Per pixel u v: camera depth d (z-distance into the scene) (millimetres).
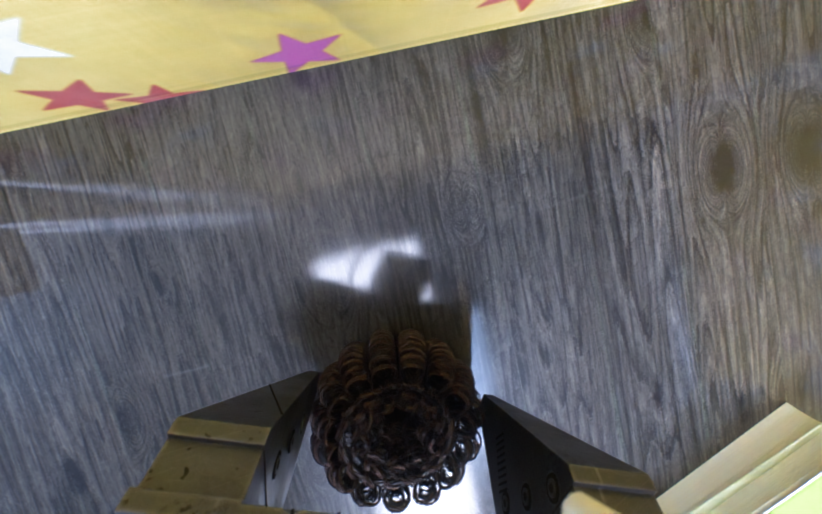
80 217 193
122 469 209
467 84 202
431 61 199
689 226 222
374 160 202
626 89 210
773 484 213
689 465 241
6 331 196
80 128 188
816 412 244
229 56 163
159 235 197
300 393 145
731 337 233
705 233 224
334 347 212
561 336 223
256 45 159
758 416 241
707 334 231
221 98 192
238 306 205
